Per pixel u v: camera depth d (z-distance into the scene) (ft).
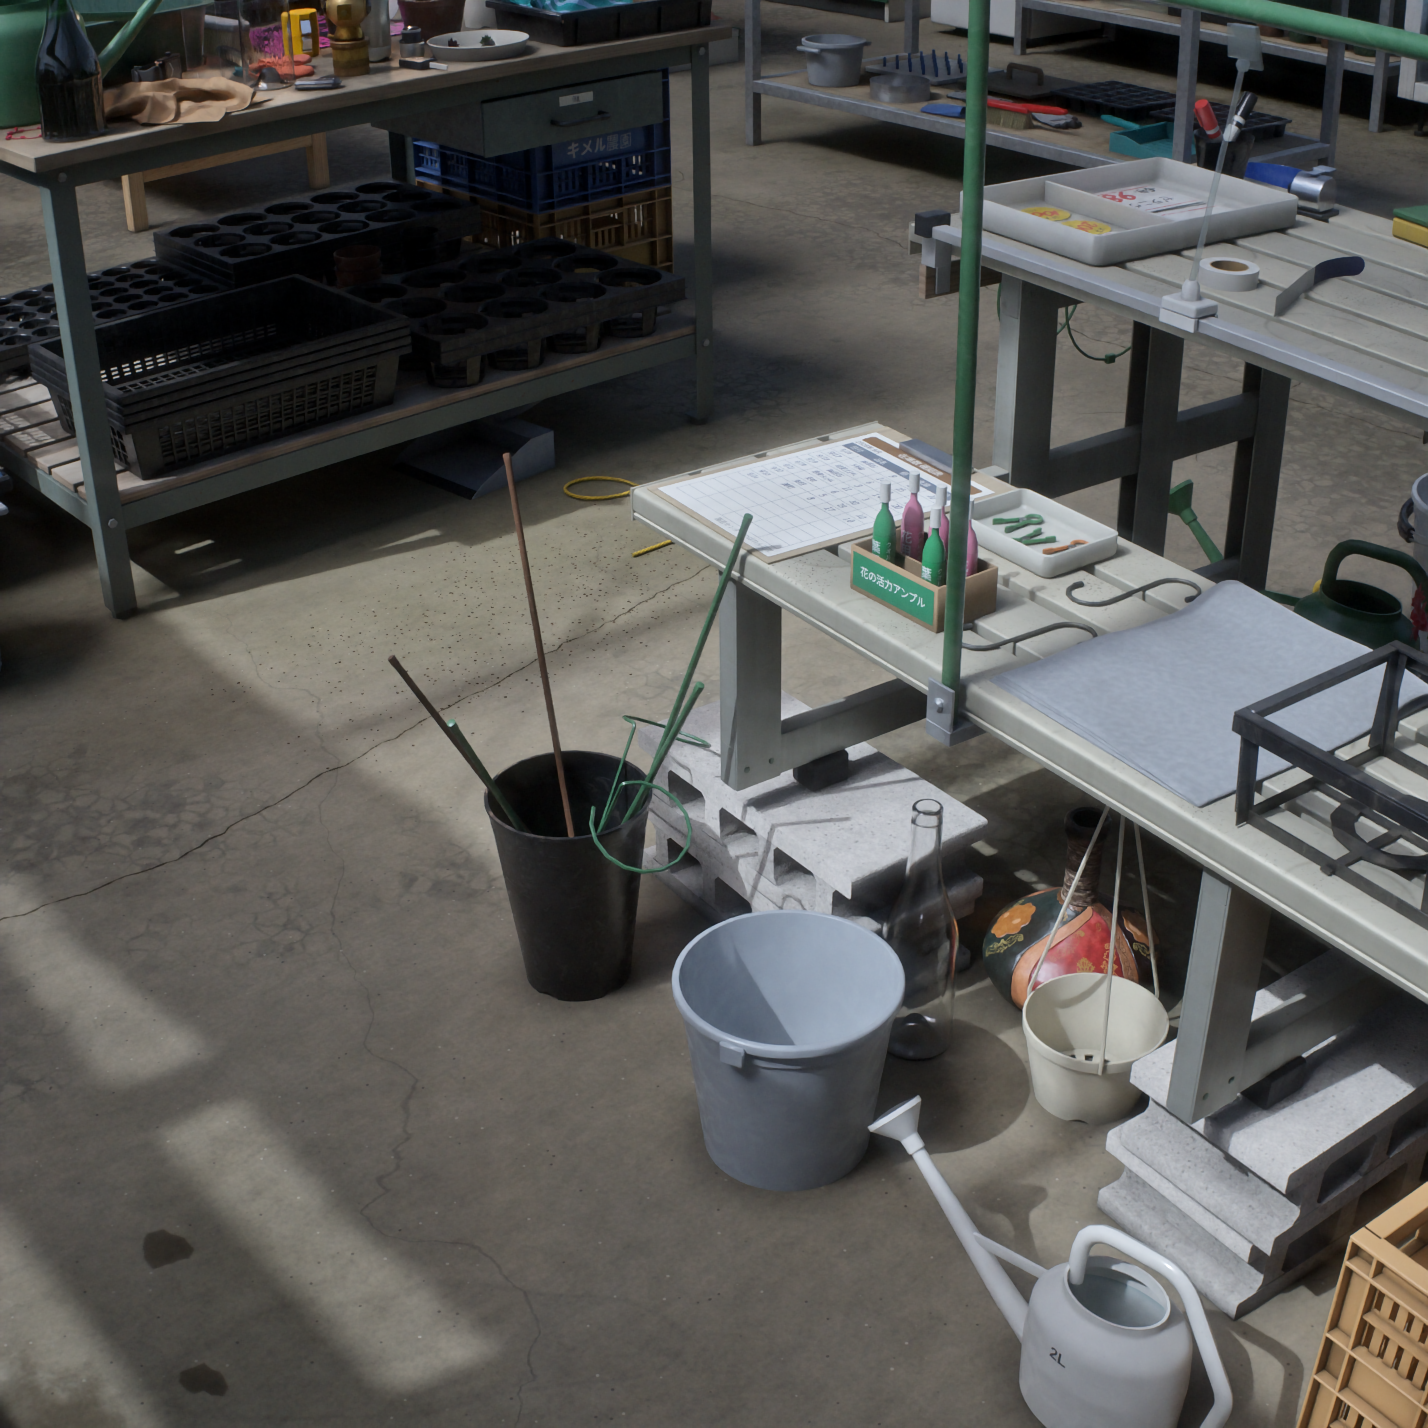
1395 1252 4.554
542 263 11.622
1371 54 19.567
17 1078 6.587
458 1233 5.944
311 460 10.123
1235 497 7.825
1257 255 6.477
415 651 9.346
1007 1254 5.344
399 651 9.349
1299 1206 5.305
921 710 7.114
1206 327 5.655
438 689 9.011
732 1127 5.996
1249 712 4.569
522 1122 6.399
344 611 9.740
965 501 5.050
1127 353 13.034
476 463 11.390
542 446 11.216
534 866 6.601
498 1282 5.760
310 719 8.785
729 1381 5.406
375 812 8.091
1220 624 5.601
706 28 10.582
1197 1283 5.633
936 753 8.434
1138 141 15.782
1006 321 6.614
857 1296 5.688
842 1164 6.102
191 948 7.264
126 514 9.506
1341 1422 4.891
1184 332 5.862
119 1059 6.684
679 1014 6.893
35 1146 6.277
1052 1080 6.274
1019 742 5.246
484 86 9.901
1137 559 6.054
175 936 7.332
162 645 9.457
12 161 8.538
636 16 10.318
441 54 9.870
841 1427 5.247
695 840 7.249
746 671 6.508
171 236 12.362
